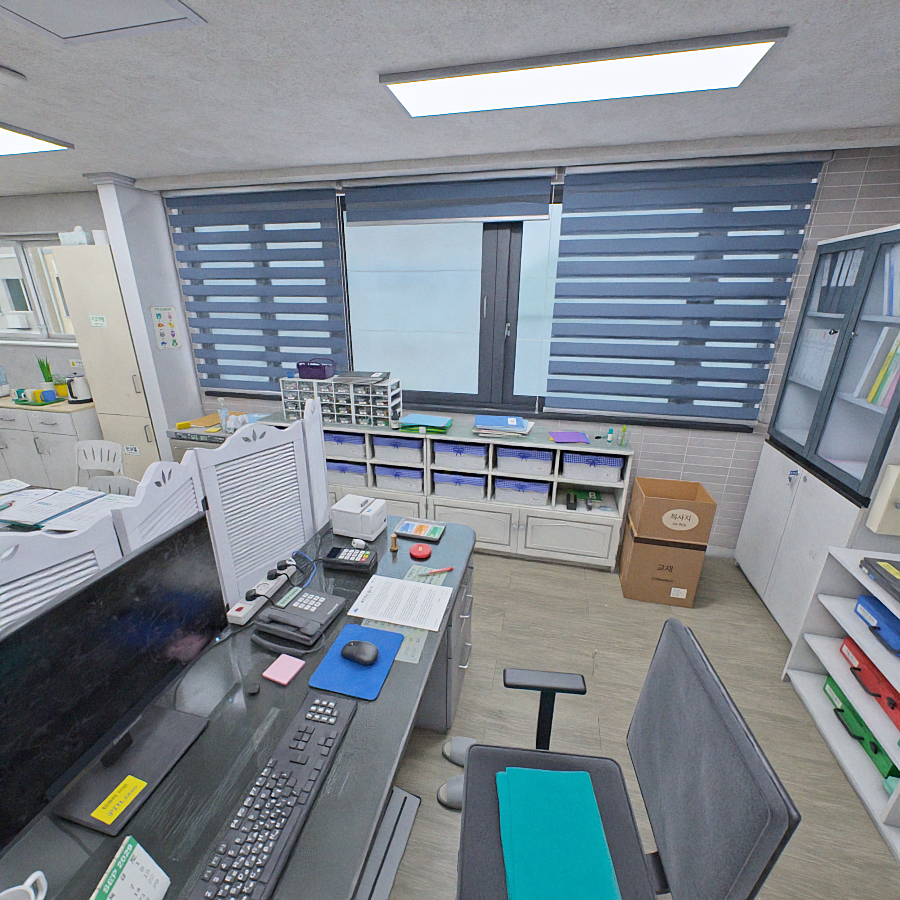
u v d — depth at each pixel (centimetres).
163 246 310.9
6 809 69.0
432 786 156.5
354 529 177.0
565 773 114.4
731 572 279.1
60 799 84.9
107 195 276.8
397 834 137.0
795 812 64.7
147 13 115.3
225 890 71.5
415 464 286.6
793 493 223.8
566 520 271.8
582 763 119.6
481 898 92.4
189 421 317.5
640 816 147.8
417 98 160.0
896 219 216.9
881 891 129.5
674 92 154.0
